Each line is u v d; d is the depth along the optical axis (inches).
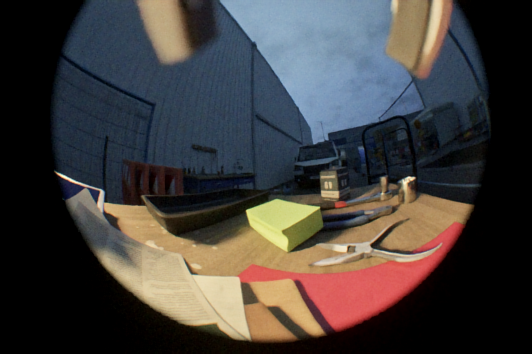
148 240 3.18
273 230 5.69
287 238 5.03
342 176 12.50
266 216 7.30
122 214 4.06
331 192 12.24
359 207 8.66
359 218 5.89
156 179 21.09
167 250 3.18
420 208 3.45
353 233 5.03
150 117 64.06
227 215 9.75
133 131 51.05
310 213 6.27
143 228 4.08
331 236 5.51
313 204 11.25
